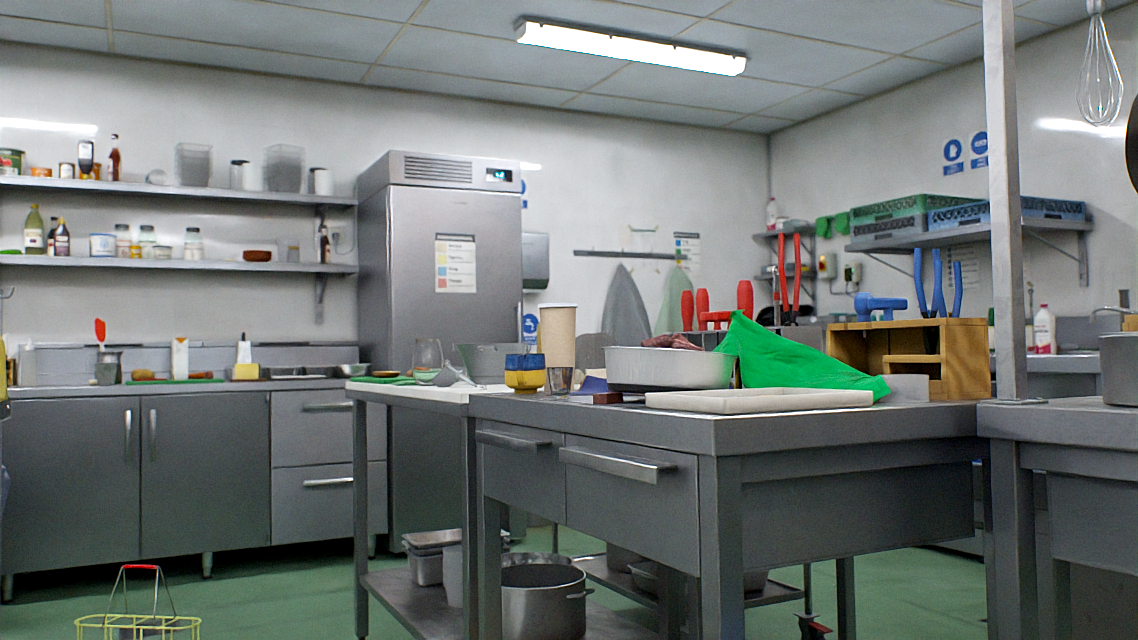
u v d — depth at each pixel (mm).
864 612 3247
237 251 4612
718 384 1376
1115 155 4026
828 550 1228
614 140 5672
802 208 5922
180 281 4482
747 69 4799
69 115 4291
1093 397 1352
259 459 3951
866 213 4720
